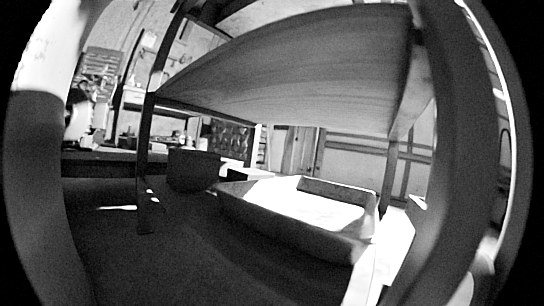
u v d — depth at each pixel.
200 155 0.352
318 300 0.103
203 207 0.275
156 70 0.358
